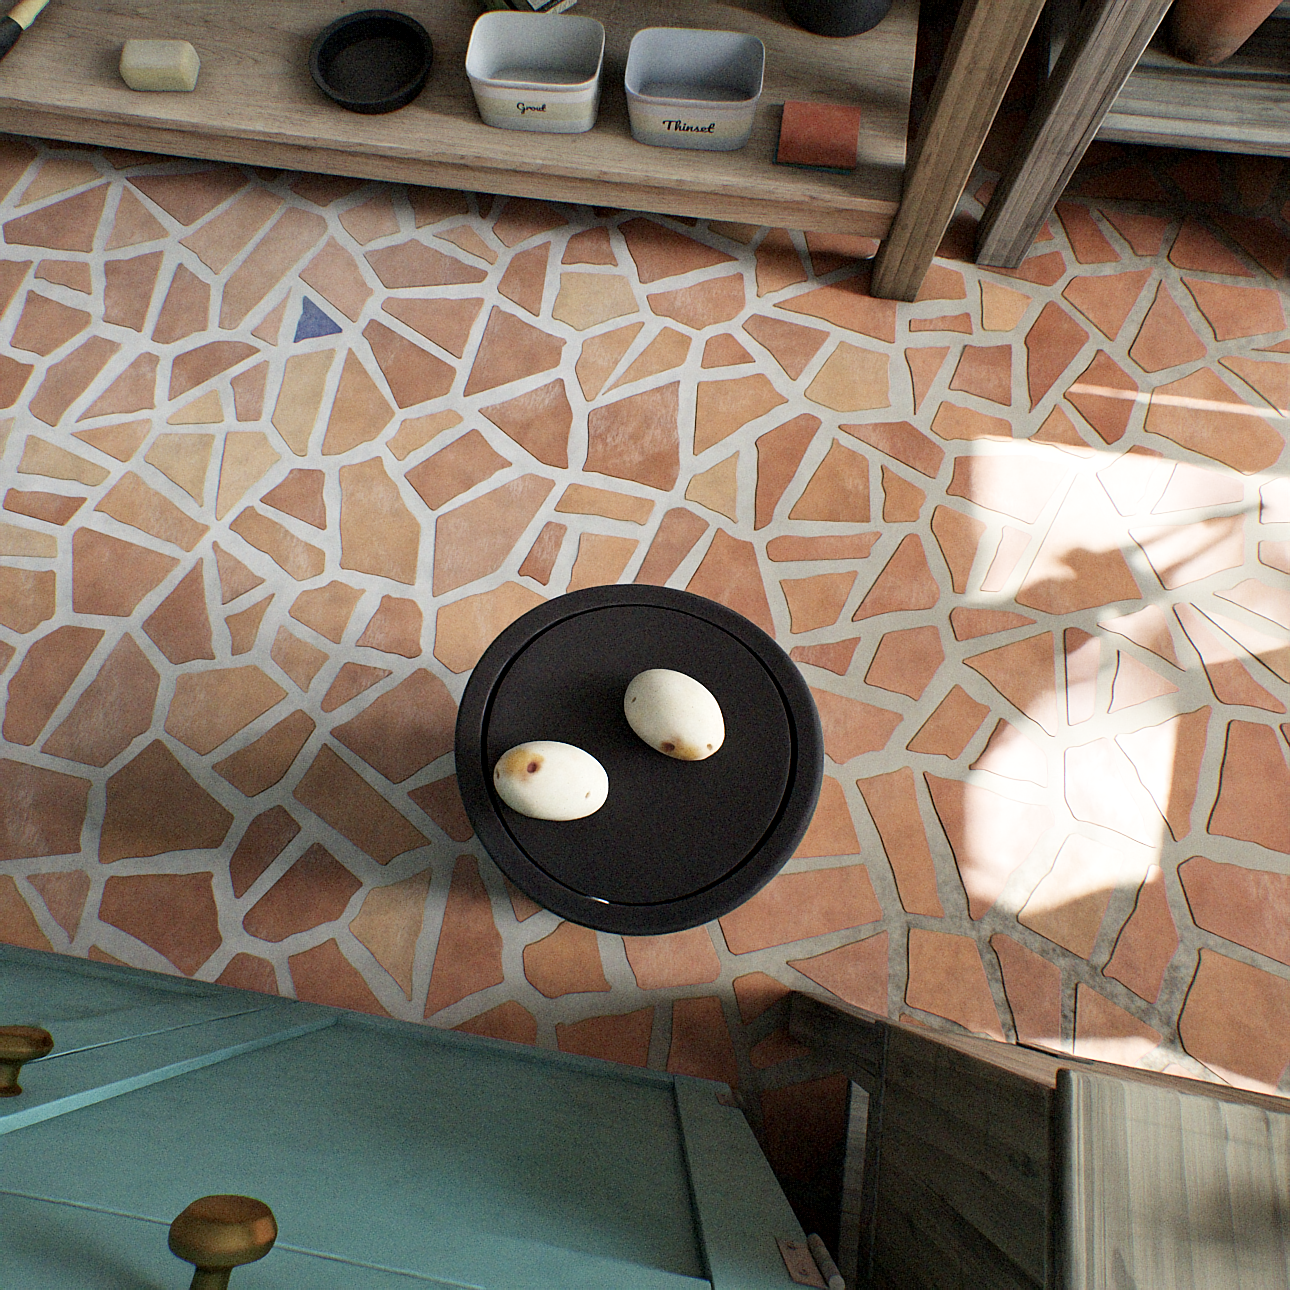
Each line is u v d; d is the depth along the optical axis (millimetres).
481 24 1241
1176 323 1355
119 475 1317
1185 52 1181
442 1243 388
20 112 1354
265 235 1452
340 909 1111
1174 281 1381
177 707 1200
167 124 1308
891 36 1314
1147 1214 372
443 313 1393
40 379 1374
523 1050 928
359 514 1285
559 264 1420
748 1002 1065
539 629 765
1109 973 1066
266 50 1336
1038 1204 391
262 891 1121
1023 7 939
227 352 1380
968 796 1136
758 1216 508
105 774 1174
